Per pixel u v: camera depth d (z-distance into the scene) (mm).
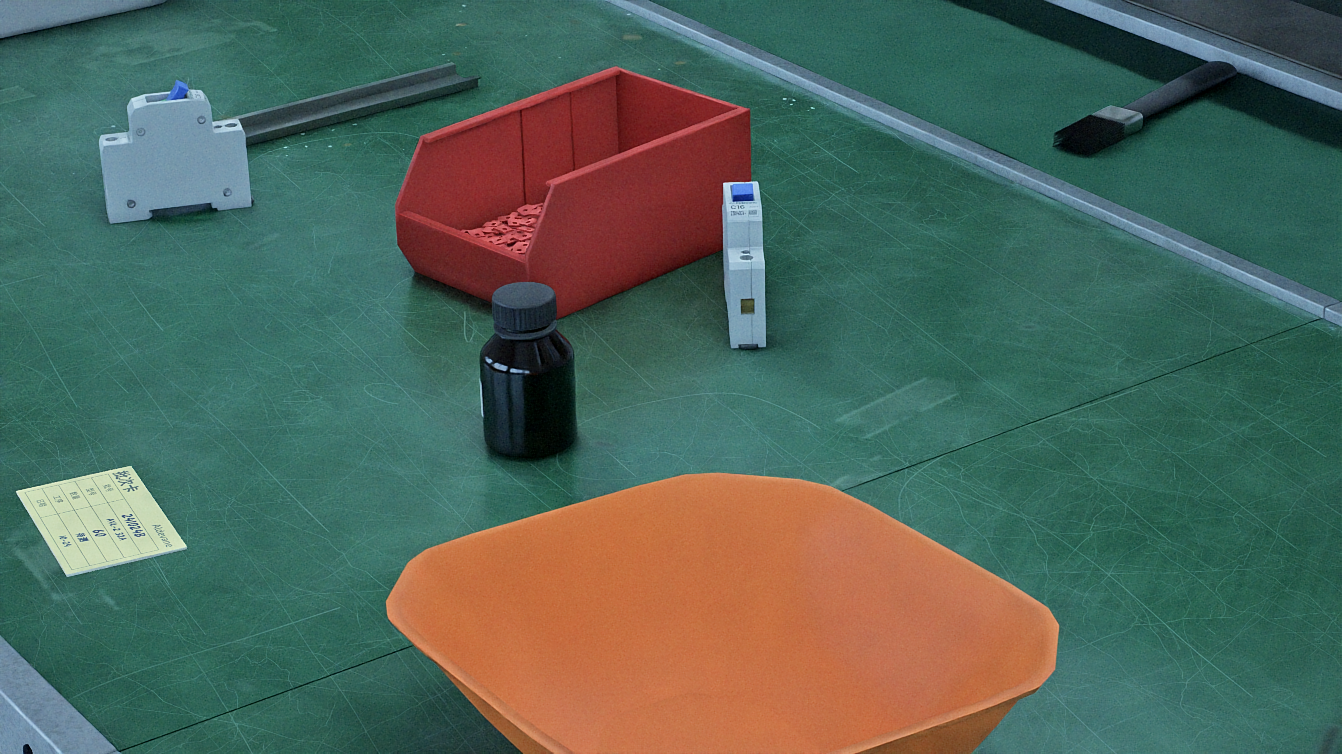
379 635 1305
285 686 1269
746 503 1286
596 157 1727
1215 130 1813
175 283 1649
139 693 1267
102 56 1985
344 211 1735
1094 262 1642
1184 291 1604
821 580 1259
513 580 1256
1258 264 1634
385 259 1671
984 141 1807
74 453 1468
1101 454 1439
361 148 1823
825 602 1254
